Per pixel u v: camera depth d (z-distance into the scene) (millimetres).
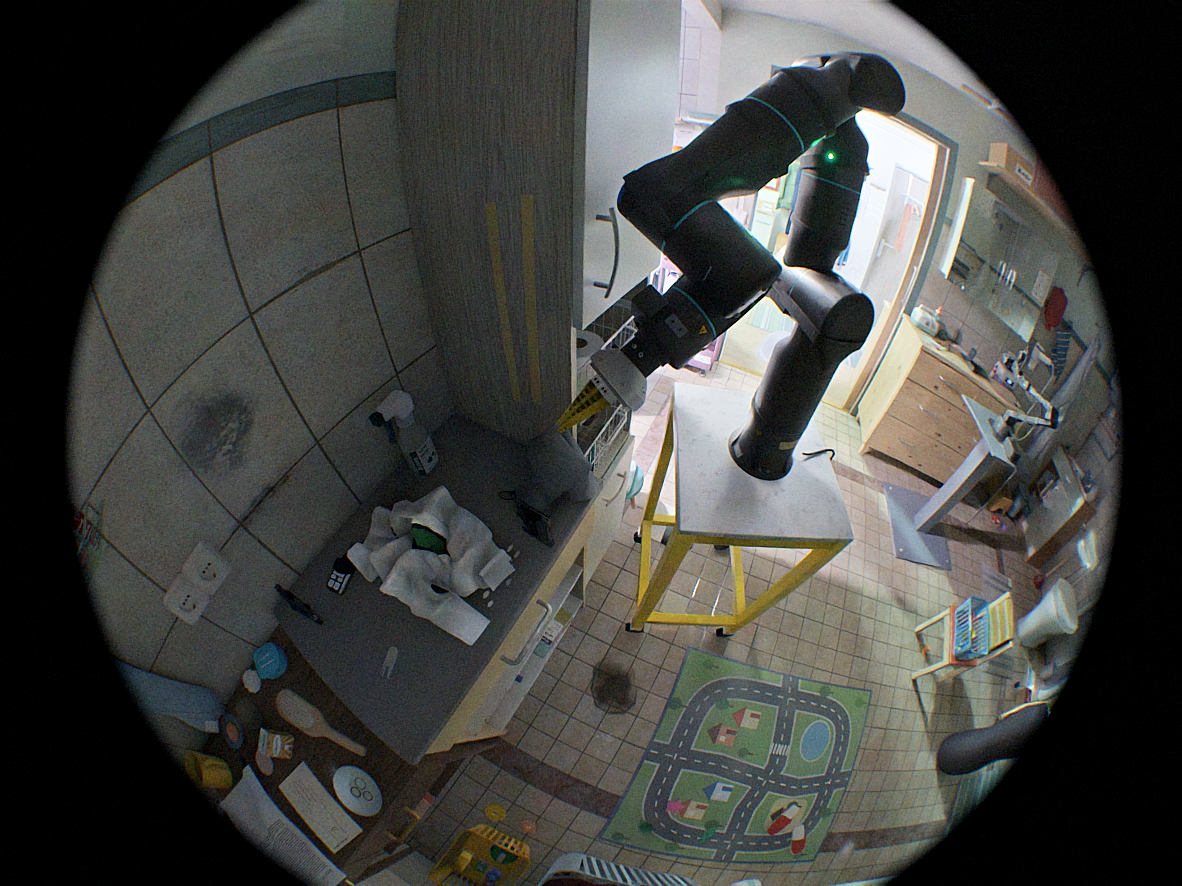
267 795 175
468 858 518
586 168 329
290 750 278
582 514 634
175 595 220
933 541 1407
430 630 469
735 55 993
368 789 281
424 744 343
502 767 850
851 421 2098
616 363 498
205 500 295
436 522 515
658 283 2066
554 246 416
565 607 1189
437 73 270
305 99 191
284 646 421
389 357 581
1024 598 951
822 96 213
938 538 1416
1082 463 720
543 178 353
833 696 971
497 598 516
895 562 1366
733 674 1097
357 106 271
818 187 370
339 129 275
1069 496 758
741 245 335
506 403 689
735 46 944
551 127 301
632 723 991
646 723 989
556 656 1161
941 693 811
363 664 410
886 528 1511
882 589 1276
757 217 2985
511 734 943
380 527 547
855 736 818
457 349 651
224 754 191
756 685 1057
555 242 411
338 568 499
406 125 347
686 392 884
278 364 377
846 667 1051
